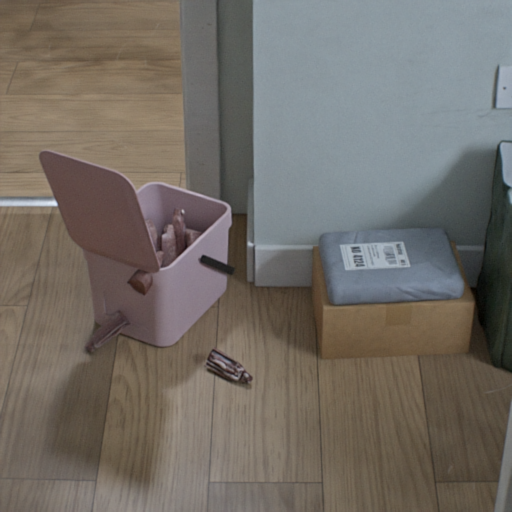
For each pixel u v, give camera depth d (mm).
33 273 2587
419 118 2335
